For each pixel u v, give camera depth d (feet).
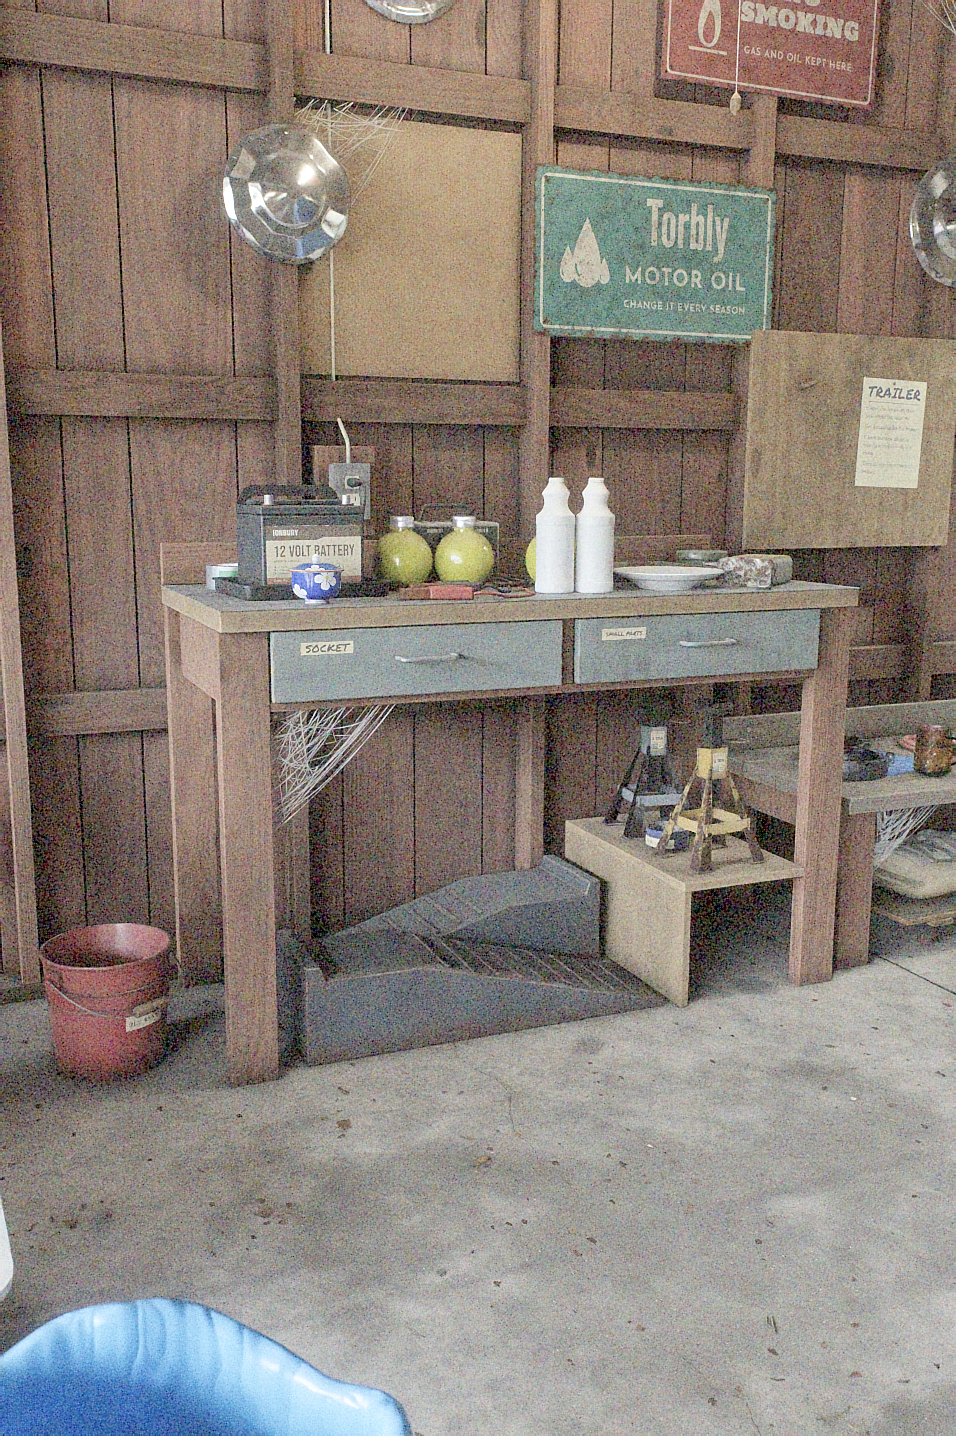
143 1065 8.112
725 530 11.241
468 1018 8.592
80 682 9.314
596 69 10.069
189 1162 7.070
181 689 9.107
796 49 10.380
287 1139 7.316
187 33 8.884
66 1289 5.971
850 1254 6.258
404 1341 5.613
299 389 9.280
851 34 10.552
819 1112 7.654
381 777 10.346
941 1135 7.397
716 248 10.393
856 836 9.736
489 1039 8.627
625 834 10.139
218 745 7.623
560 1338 5.636
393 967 8.397
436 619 7.869
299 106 9.253
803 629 8.966
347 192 9.143
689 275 10.339
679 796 10.204
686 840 9.845
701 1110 7.669
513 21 9.758
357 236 9.534
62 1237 6.377
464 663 8.004
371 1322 5.738
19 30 8.351
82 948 8.509
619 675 8.452
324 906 10.346
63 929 9.561
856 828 9.724
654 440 10.808
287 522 8.012
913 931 10.738
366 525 9.644
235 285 9.282
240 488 9.534
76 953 8.482
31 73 8.554
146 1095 7.835
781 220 10.938
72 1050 7.984
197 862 9.361
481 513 10.314
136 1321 3.888
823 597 8.971
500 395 10.045
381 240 9.608
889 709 11.796
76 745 9.378
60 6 8.557
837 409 11.067
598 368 10.496
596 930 9.983
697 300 10.404
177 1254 6.236
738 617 8.740
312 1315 5.785
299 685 7.613
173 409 9.105
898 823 12.383
